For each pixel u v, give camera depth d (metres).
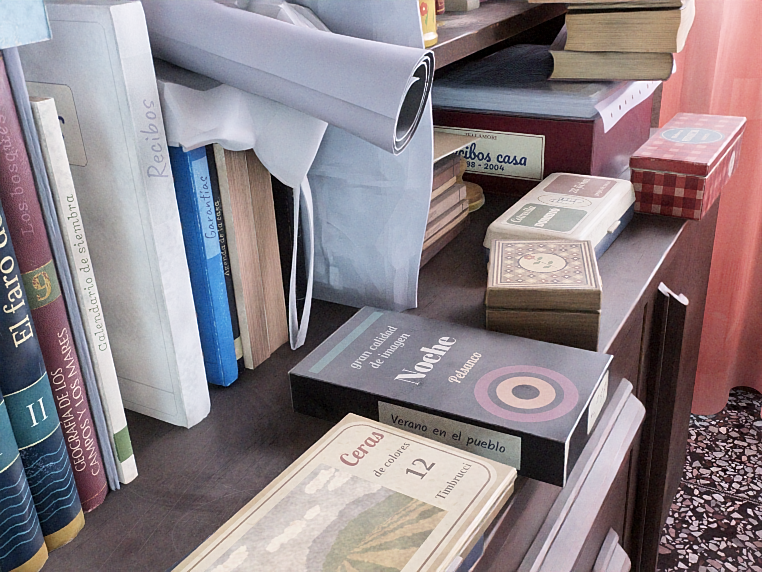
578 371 0.535
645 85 0.959
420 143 0.630
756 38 1.383
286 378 0.606
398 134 0.502
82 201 0.512
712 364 1.666
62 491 0.449
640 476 0.935
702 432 1.703
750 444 1.661
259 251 0.604
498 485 0.417
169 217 0.500
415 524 0.394
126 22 0.446
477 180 0.949
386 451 0.447
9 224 0.404
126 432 0.497
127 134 0.470
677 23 0.820
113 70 0.455
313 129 0.551
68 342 0.447
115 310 0.541
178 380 0.539
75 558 0.450
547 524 0.589
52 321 0.434
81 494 0.476
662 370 0.880
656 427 0.911
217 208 0.560
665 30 0.826
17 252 0.410
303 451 0.525
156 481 0.506
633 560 0.988
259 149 0.554
